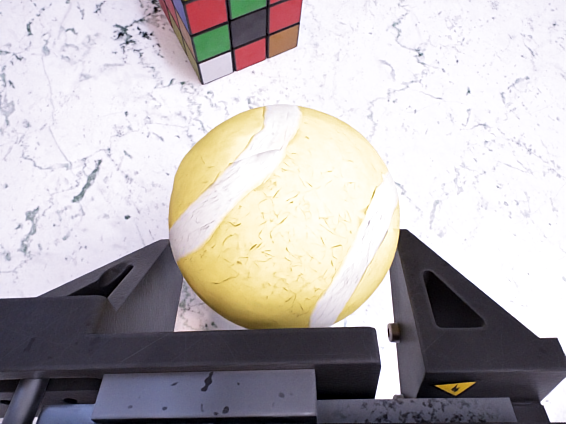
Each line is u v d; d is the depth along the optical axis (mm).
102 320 89
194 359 79
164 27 295
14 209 255
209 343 81
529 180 276
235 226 98
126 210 258
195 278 110
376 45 299
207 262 104
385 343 243
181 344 81
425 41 302
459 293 112
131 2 300
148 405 77
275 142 101
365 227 102
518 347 101
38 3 296
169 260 131
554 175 277
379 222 105
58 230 252
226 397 76
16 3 295
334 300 105
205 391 77
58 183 260
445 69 296
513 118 288
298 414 73
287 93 285
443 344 103
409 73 294
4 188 258
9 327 87
